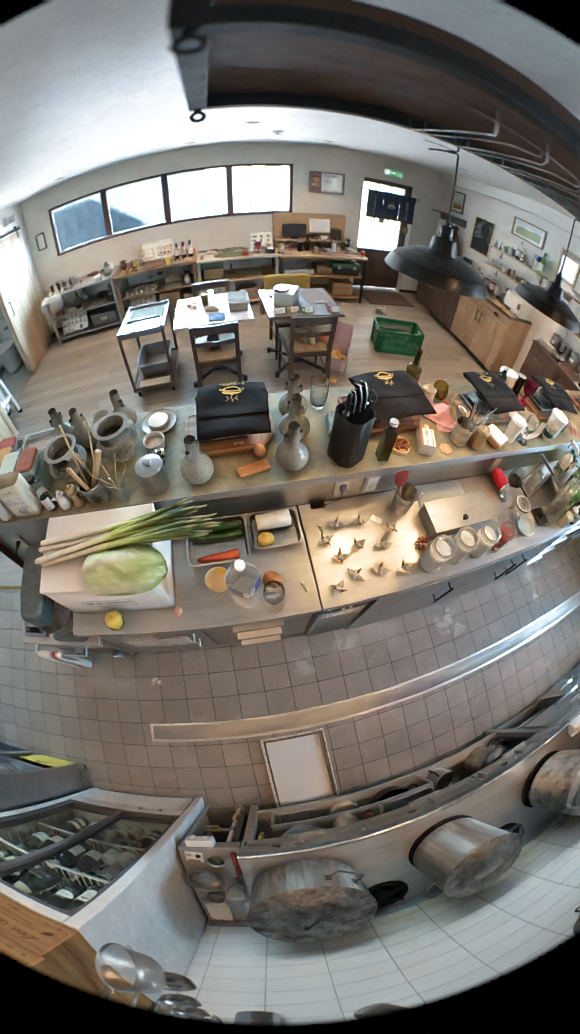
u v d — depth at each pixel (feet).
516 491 4.712
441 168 7.372
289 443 3.722
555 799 1.217
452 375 10.860
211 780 4.234
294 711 5.124
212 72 0.388
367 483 4.401
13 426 8.456
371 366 10.832
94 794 3.300
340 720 4.991
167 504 3.913
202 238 11.788
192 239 11.722
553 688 4.313
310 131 5.038
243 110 2.854
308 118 3.481
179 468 4.097
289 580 3.968
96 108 1.244
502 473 4.600
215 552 4.167
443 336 12.672
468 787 2.348
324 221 11.694
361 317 13.095
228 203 10.556
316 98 0.753
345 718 5.007
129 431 3.949
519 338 9.467
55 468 3.614
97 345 12.118
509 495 4.666
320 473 4.059
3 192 3.349
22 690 4.764
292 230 11.863
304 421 4.095
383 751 4.537
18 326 9.613
